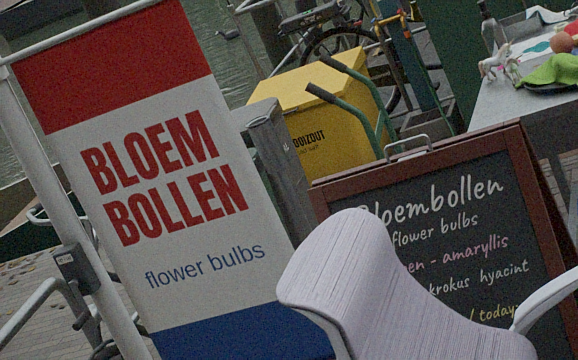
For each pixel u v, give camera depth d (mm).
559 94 3276
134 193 2938
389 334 2285
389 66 6647
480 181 2881
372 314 2260
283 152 4618
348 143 5840
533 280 2884
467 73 5652
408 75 6148
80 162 2943
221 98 2759
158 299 3058
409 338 2333
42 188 2967
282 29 6722
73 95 2865
